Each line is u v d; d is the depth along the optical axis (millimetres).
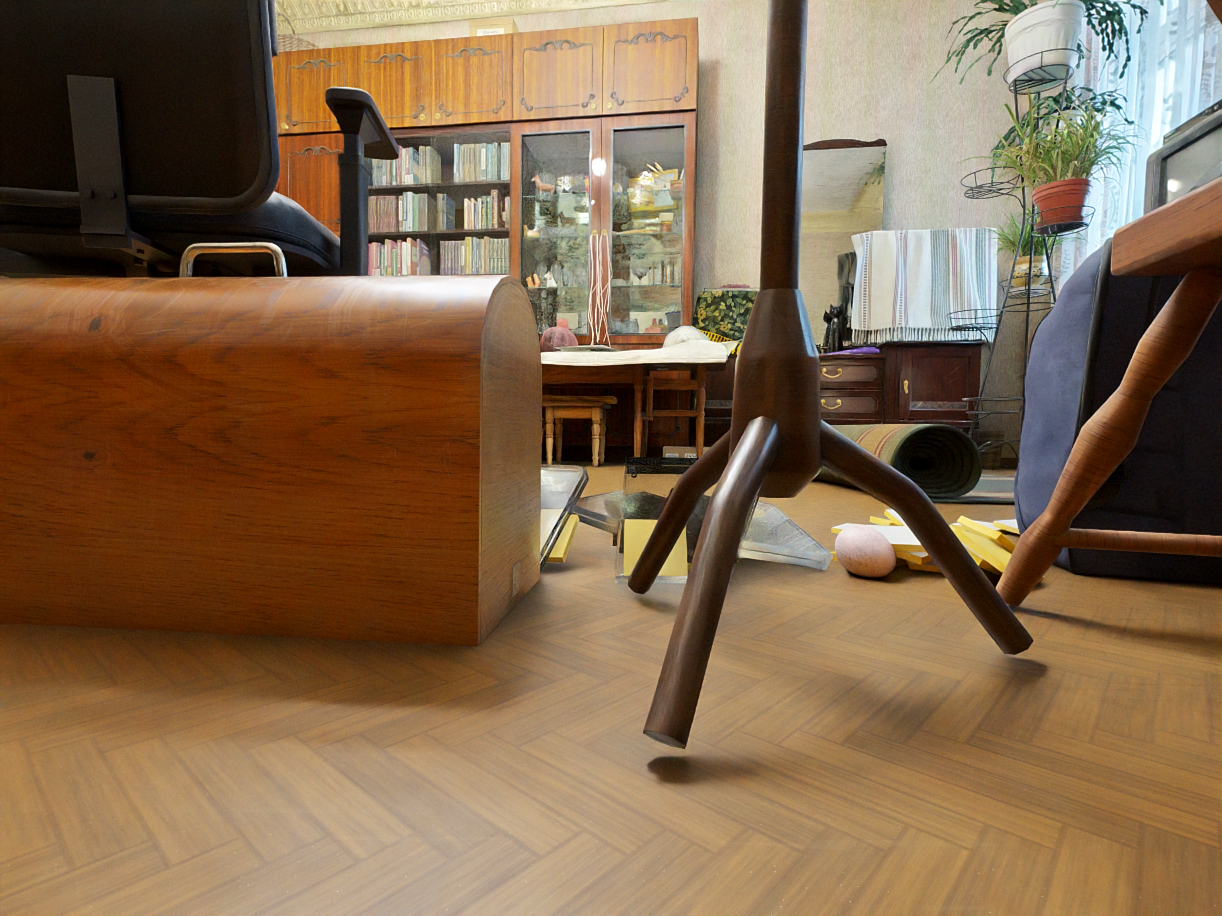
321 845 254
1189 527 742
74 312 524
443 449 483
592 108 3259
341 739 339
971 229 3145
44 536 521
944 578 746
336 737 341
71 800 283
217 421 501
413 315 493
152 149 924
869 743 344
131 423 509
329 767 311
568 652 476
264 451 498
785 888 234
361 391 487
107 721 357
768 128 456
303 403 493
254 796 287
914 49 3430
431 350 482
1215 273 488
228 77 905
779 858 250
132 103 914
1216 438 731
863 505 1506
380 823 268
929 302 3150
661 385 2828
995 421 3442
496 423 523
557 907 223
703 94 3612
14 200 915
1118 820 280
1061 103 2449
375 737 342
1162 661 481
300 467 495
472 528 483
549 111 3319
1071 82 3186
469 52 3371
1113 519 763
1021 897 232
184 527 508
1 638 492
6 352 519
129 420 509
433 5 3786
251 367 496
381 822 269
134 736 340
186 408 503
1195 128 1851
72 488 517
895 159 3467
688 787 298
